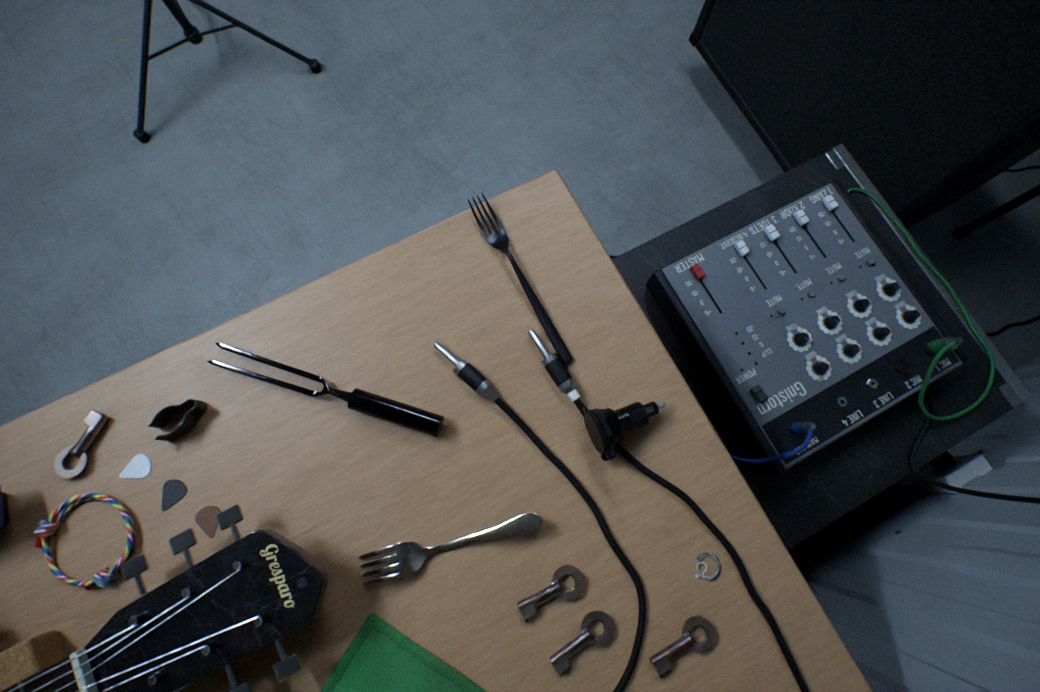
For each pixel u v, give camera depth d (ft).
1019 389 2.889
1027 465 2.988
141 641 1.333
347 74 5.399
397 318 1.734
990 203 5.260
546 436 1.655
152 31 5.454
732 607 1.549
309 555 1.429
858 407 2.634
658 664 1.479
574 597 1.524
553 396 1.687
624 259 3.012
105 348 4.629
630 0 5.742
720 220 3.092
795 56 4.206
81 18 5.466
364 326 1.724
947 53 3.206
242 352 1.658
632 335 1.745
